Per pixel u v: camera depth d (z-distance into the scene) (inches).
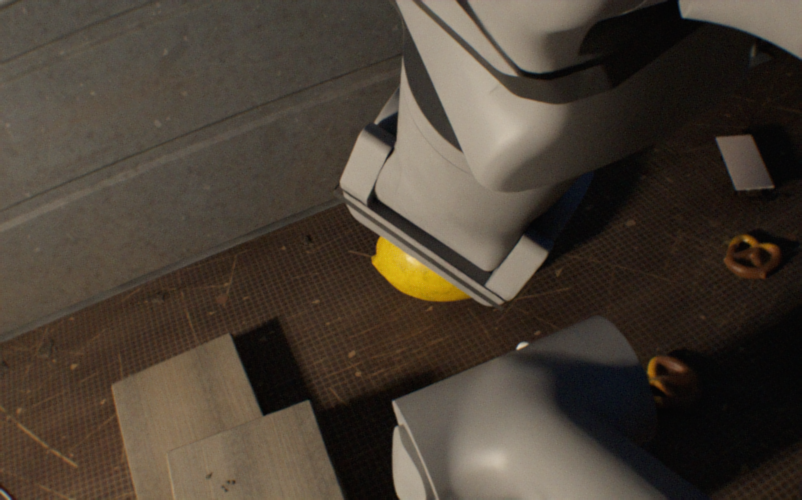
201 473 17.06
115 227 23.80
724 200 23.24
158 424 19.44
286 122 24.10
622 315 20.63
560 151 5.77
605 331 13.57
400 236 12.37
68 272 24.01
